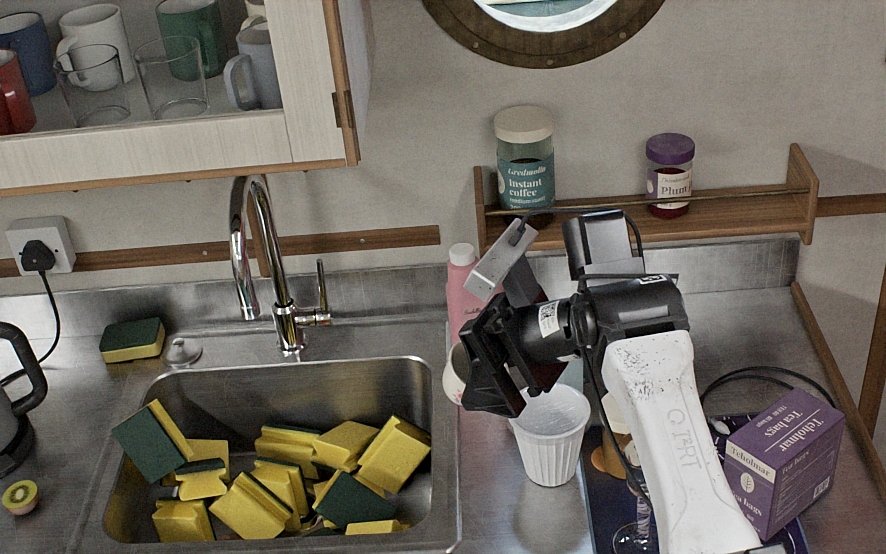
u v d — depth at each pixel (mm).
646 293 823
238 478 1521
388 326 1684
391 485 1566
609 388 826
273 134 1144
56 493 1442
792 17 1426
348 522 1496
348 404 1668
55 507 1420
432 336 1653
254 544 1333
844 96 1493
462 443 1454
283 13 1064
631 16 1399
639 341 800
